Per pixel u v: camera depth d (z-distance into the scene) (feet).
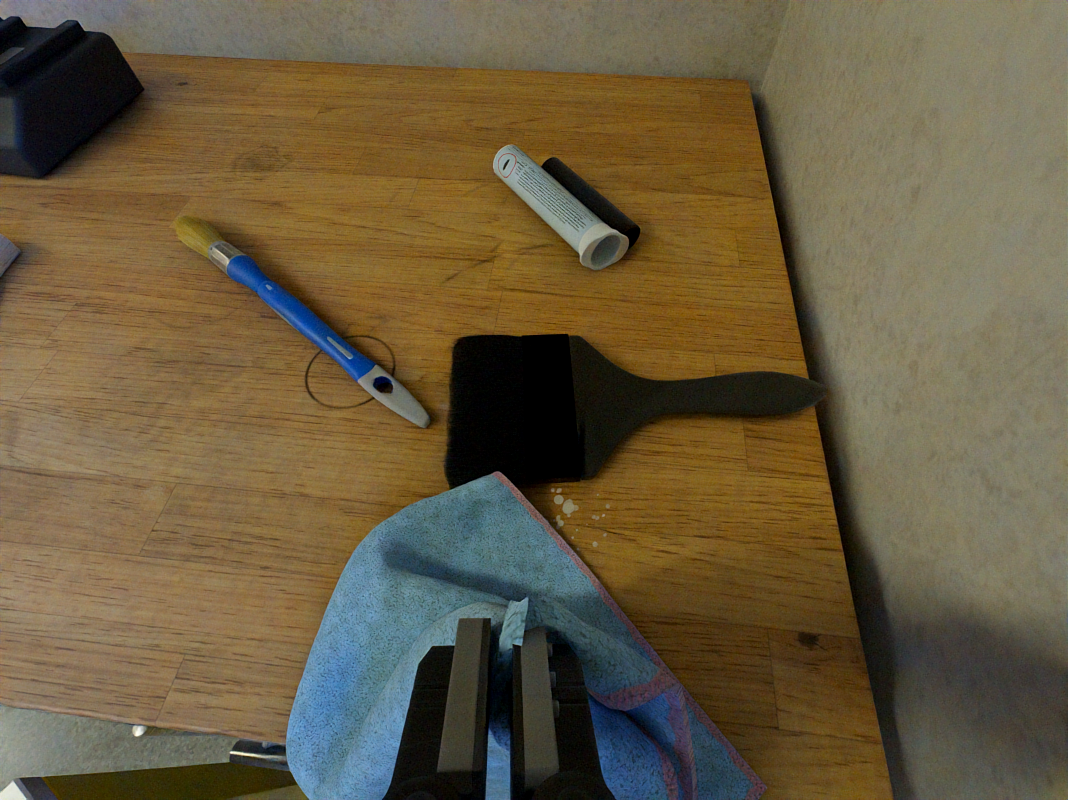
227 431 1.052
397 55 1.892
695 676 0.804
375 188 1.475
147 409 1.083
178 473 1.003
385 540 0.865
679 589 0.875
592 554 0.909
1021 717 0.613
